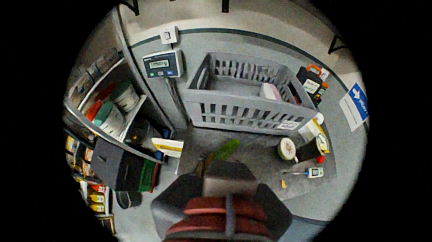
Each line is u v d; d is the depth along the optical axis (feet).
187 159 0.963
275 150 1.009
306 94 0.771
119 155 1.564
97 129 0.829
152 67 1.400
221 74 1.522
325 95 1.218
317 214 0.602
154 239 1.495
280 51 1.126
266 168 0.904
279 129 1.013
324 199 0.673
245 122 0.973
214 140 1.084
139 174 2.130
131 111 1.976
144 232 1.592
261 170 0.896
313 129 0.902
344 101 0.695
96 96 1.695
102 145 1.613
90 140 1.717
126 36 0.907
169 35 1.026
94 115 1.165
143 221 1.953
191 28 1.034
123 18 0.533
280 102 0.663
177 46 1.301
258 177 0.858
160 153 3.285
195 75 0.839
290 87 1.421
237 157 0.982
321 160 0.772
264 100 0.667
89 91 0.667
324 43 0.588
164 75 1.538
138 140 2.431
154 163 2.992
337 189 0.484
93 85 0.755
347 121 0.641
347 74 0.484
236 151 1.017
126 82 1.706
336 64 0.696
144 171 2.612
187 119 3.383
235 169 0.200
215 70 1.618
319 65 0.988
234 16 0.829
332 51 0.561
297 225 0.902
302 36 0.742
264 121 0.900
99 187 1.573
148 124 2.743
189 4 0.678
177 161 3.384
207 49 1.348
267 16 0.710
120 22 0.574
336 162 0.764
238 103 0.736
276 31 0.867
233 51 1.330
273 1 0.460
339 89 0.789
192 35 1.139
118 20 0.477
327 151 0.458
